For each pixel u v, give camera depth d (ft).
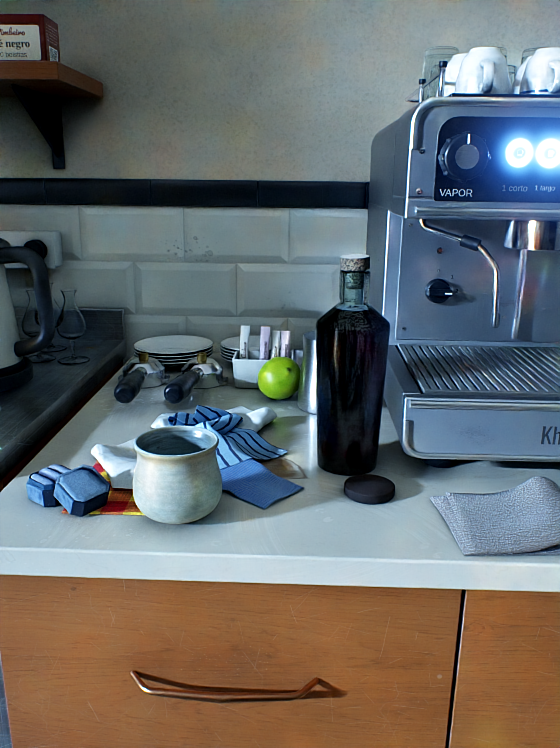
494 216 2.481
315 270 4.246
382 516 2.275
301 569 2.034
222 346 4.079
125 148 4.079
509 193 2.449
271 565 2.034
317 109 3.976
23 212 4.209
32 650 2.273
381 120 3.980
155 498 2.105
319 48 3.883
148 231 4.213
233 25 3.865
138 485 2.147
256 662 2.253
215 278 4.283
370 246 3.737
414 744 2.325
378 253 3.334
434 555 2.041
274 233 4.187
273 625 2.209
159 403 3.385
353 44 3.870
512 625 2.176
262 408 3.093
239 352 3.777
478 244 2.682
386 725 2.307
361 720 2.305
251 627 2.215
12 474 2.698
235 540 2.112
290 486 2.465
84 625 2.237
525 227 2.609
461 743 2.317
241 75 3.939
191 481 2.107
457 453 2.448
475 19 3.810
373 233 3.592
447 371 2.710
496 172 2.431
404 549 2.072
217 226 4.187
